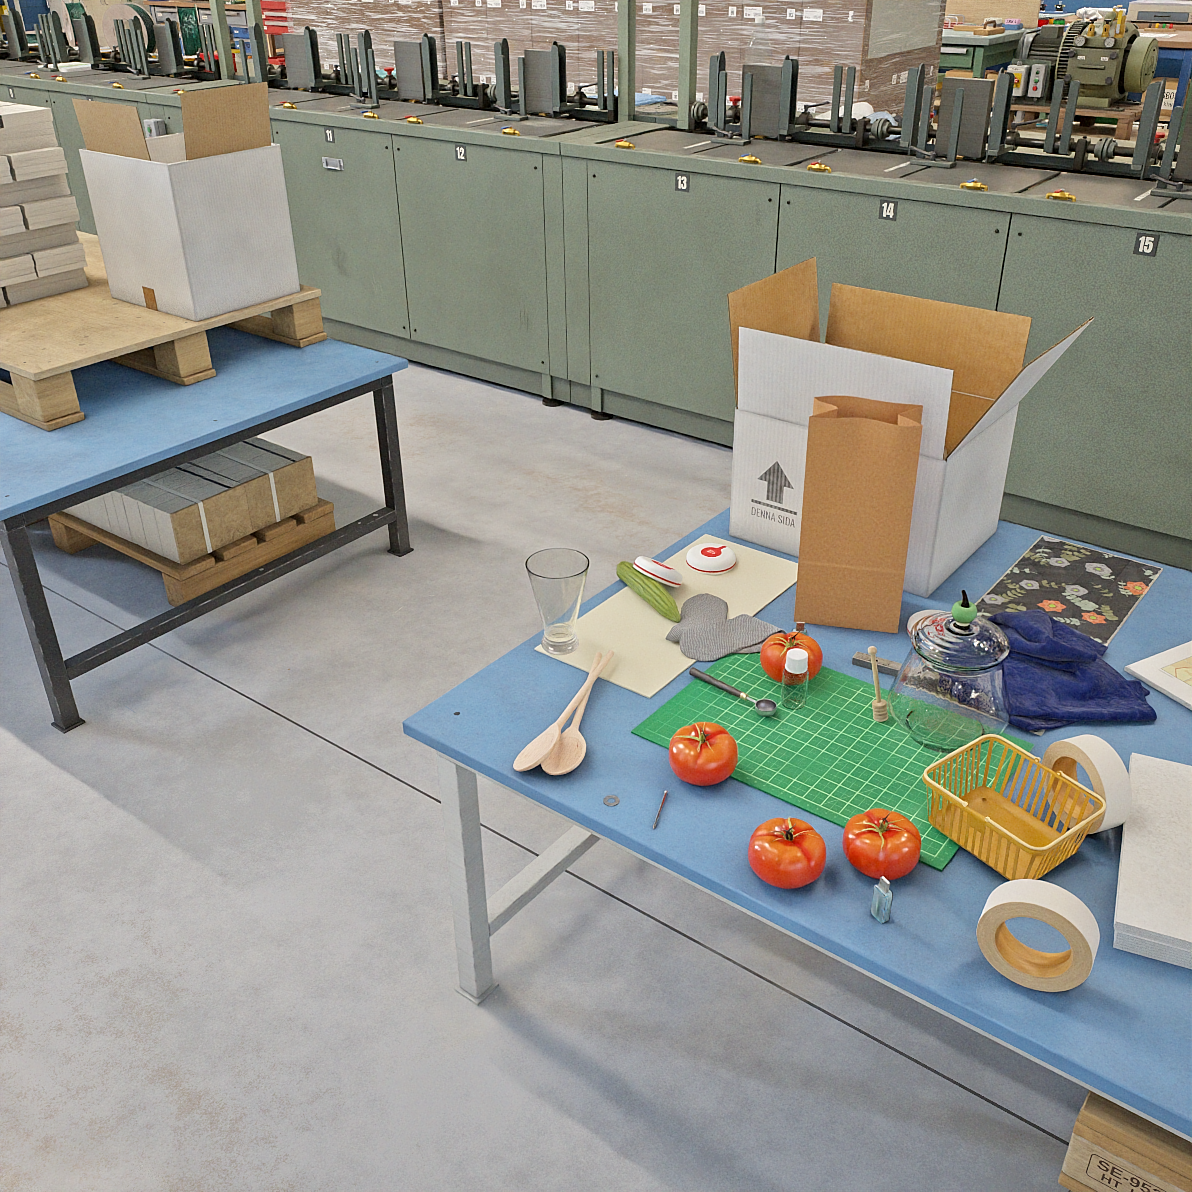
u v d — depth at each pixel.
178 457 2.571
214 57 5.228
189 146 2.687
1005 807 1.462
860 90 5.045
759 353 1.917
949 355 2.045
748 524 2.084
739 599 1.921
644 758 1.568
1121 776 1.371
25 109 2.899
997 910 1.202
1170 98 8.442
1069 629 1.789
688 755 1.490
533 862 1.980
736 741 1.592
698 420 3.825
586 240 3.793
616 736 1.610
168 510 2.902
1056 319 2.981
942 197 3.025
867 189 3.139
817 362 1.858
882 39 5.070
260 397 2.766
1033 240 2.937
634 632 1.837
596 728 1.627
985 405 2.036
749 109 3.555
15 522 2.318
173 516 2.885
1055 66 6.502
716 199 3.441
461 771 1.677
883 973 1.261
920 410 1.740
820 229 3.278
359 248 4.470
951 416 2.084
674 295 3.669
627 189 3.617
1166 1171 1.353
